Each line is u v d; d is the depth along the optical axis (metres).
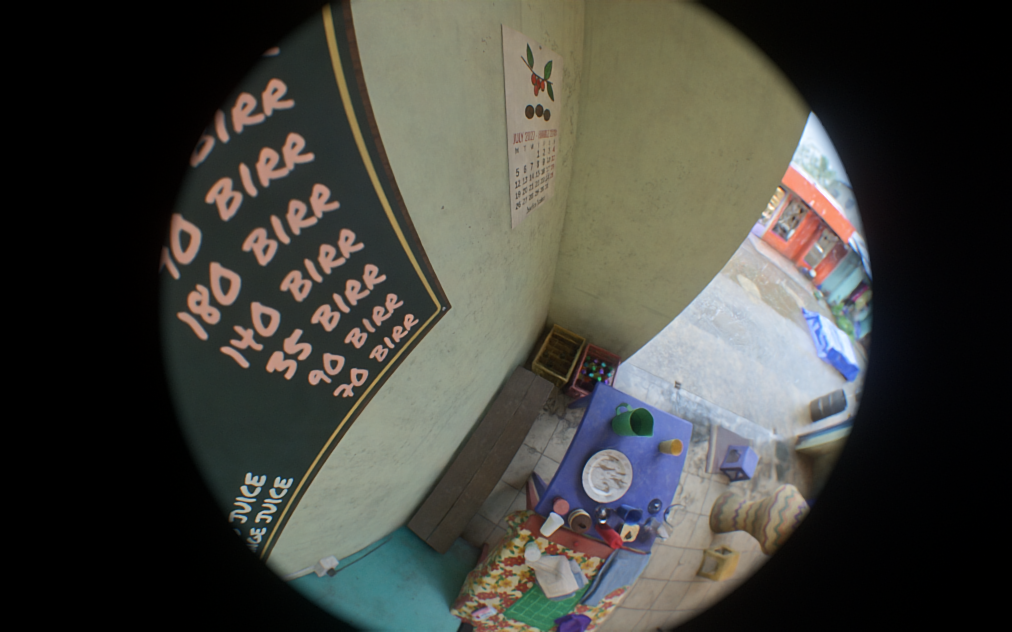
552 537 0.469
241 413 0.074
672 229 0.627
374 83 0.097
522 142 0.354
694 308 1.976
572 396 1.459
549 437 1.302
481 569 0.393
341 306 0.184
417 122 0.168
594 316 1.298
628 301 1.035
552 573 0.340
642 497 0.522
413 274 0.269
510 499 1.032
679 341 1.713
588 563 0.370
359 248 0.180
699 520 0.657
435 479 0.832
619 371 1.586
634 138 0.474
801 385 0.992
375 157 0.144
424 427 0.515
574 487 0.595
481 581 0.333
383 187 0.171
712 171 0.385
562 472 0.638
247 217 0.063
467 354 0.585
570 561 0.384
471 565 0.577
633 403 0.787
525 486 1.089
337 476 0.235
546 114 0.365
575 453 0.682
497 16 0.110
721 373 1.428
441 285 0.358
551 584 0.300
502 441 0.962
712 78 0.167
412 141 0.179
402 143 0.170
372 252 0.197
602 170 0.628
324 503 0.196
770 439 0.824
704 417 1.211
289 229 0.103
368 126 0.118
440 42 0.106
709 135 0.311
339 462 0.239
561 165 0.590
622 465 0.618
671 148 0.425
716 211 0.463
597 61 0.318
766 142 0.183
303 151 0.081
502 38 0.149
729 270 2.475
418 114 0.161
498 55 0.173
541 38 0.192
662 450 0.614
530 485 1.016
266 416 0.105
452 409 0.656
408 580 0.297
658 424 0.709
